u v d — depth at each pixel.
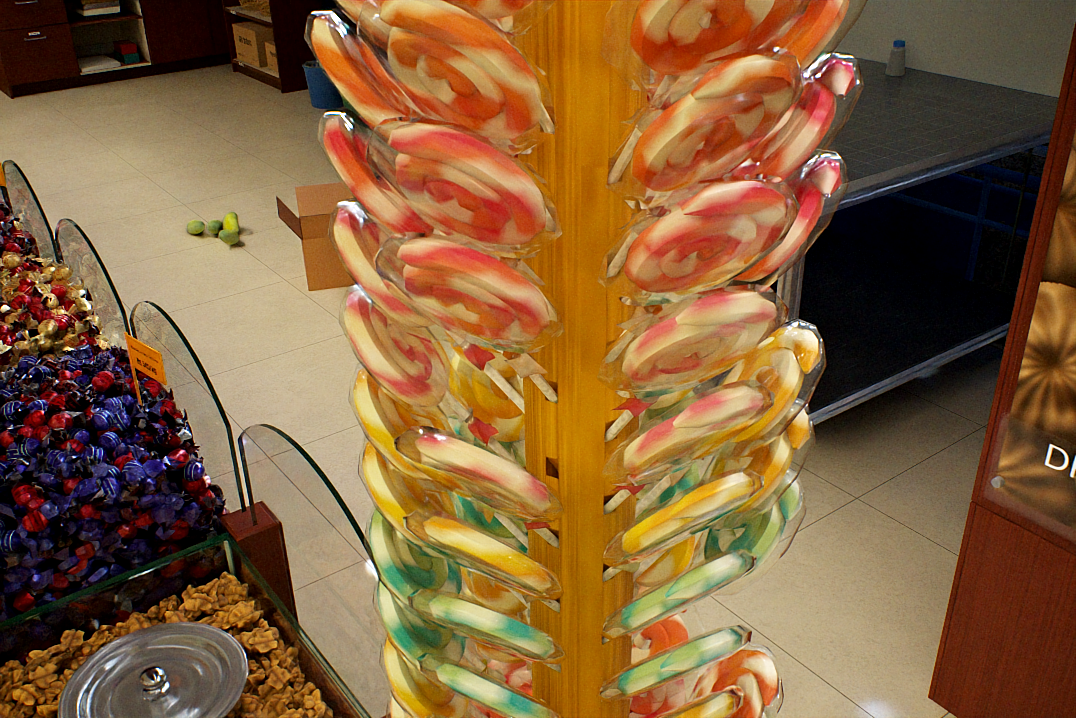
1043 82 3.200
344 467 3.047
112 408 1.276
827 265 3.698
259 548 1.312
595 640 0.464
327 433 3.216
